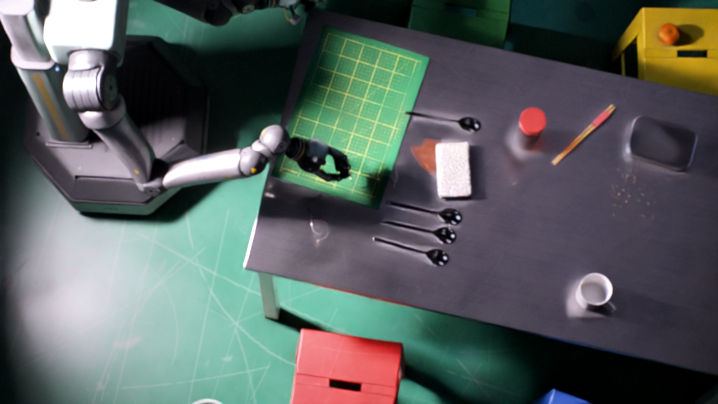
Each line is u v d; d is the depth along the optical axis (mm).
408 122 4800
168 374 5371
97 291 5434
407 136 4790
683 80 5159
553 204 4746
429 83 4829
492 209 4740
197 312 5421
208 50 5640
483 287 4685
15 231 5479
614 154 4784
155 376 5369
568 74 4841
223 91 5606
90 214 5496
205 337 5402
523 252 4711
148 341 5396
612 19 5686
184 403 5349
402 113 4803
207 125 5496
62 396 5349
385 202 4737
